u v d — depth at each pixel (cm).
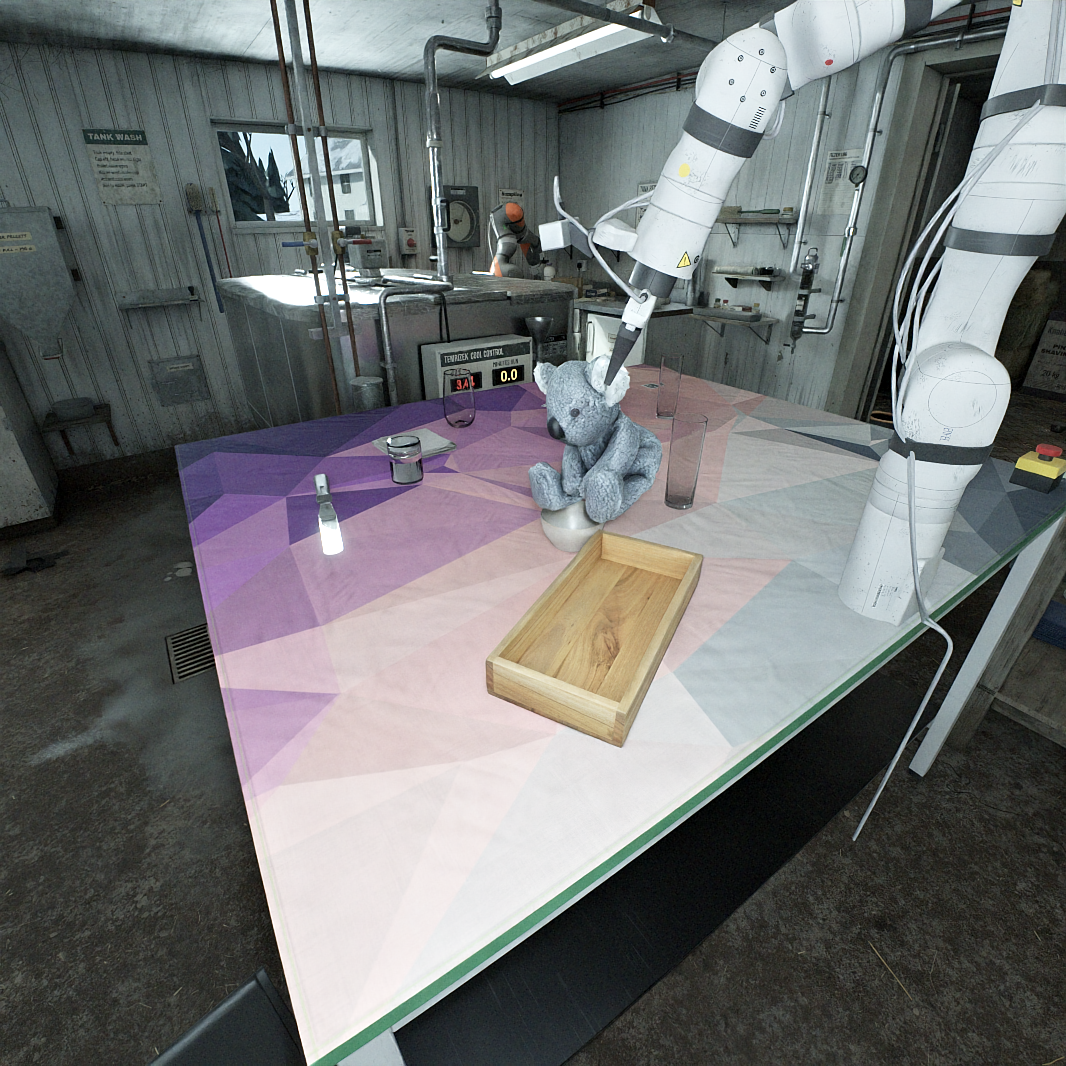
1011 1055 92.8
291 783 47.6
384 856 41.9
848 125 259.7
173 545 262.1
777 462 113.5
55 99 252.1
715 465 112.1
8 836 131.6
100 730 162.5
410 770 48.9
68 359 297.1
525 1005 85.3
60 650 194.5
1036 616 128.5
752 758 51.1
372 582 75.5
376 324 171.2
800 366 318.0
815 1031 98.2
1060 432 404.1
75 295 271.4
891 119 244.6
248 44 262.5
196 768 151.2
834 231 280.5
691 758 49.8
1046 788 141.7
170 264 308.1
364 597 72.4
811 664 60.4
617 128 371.5
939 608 69.6
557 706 52.1
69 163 265.2
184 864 127.1
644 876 103.5
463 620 68.0
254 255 331.4
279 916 37.9
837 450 119.7
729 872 103.8
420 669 60.4
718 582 74.9
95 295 293.2
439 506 96.2
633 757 50.0
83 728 163.0
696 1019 100.7
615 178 386.2
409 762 49.7
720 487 102.5
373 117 338.3
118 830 134.2
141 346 315.4
